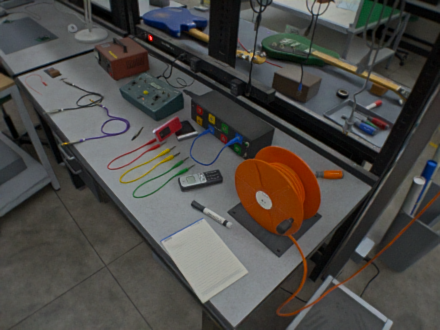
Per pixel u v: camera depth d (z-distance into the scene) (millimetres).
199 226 862
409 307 1466
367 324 1036
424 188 1398
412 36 3658
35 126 2353
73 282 1532
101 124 1196
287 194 698
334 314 1063
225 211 910
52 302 1452
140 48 1450
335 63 1526
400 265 1561
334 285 1143
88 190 1977
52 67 1525
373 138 1170
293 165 747
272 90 1145
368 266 1634
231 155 1085
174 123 1116
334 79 1508
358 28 2304
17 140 2191
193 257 793
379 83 1408
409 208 1355
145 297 1493
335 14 2504
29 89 1381
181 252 802
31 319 1386
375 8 2298
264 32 1925
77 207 1876
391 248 1554
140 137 1144
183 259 788
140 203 923
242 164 778
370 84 1489
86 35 1768
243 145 1026
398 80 3197
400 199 1984
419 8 768
